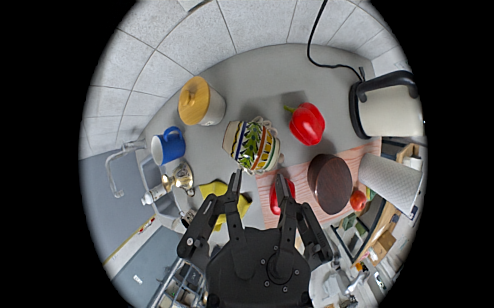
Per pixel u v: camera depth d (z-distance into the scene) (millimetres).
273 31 129
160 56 86
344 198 179
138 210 300
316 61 166
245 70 198
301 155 230
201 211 69
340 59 145
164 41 66
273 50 176
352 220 919
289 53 173
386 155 279
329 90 180
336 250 736
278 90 202
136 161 348
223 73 204
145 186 375
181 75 174
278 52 176
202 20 72
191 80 131
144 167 356
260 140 152
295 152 230
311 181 203
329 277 962
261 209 279
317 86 184
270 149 164
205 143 252
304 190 249
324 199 186
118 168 202
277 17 93
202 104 139
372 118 110
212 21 81
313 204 256
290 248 50
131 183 289
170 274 845
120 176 212
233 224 62
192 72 187
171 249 1200
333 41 118
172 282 779
